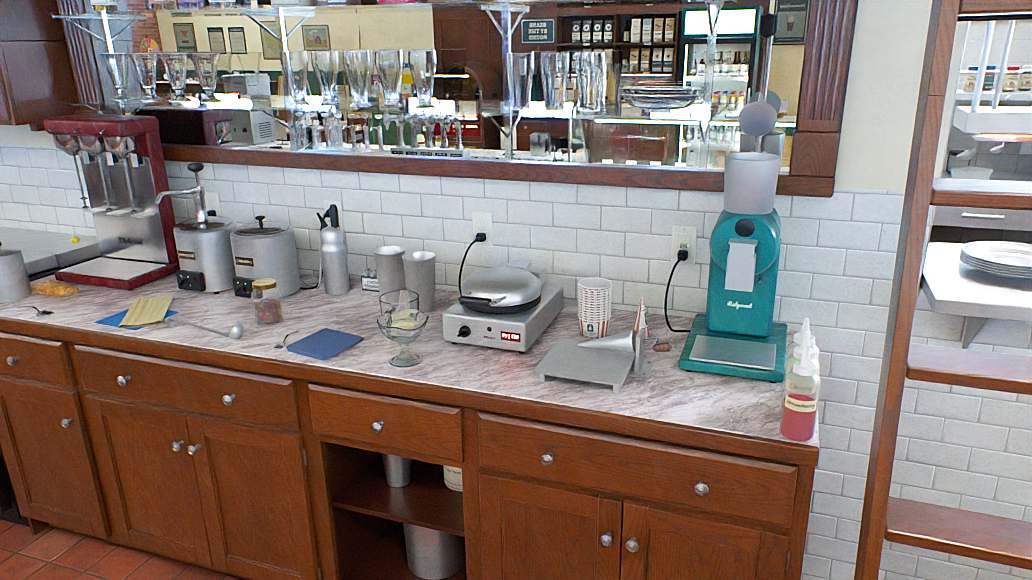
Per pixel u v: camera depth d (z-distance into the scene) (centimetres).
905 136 184.0
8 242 285.8
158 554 256.4
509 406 170.8
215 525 226.1
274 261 232.0
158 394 216.2
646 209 212.9
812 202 196.5
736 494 160.8
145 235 260.3
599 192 216.1
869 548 110.1
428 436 185.9
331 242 234.9
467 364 188.6
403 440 189.2
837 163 191.3
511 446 177.9
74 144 247.4
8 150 296.0
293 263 238.5
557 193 220.7
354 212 248.5
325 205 250.9
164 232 257.9
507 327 190.9
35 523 268.4
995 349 192.5
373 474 227.9
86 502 245.2
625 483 169.9
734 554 166.8
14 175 299.5
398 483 220.3
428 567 222.6
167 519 234.7
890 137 185.3
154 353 206.8
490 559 191.7
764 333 190.1
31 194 299.6
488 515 187.2
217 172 263.2
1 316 227.0
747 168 170.3
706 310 195.0
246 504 219.5
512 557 190.0
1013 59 691.3
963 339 194.4
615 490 171.5
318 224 255.1
